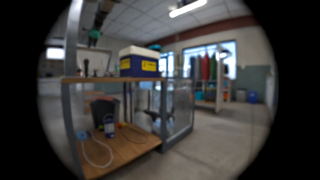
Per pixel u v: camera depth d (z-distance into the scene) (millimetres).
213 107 2918
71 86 5356
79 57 871
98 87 5264
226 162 890
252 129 1479
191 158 996
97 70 1100
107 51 1054
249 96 3206
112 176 768
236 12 3189
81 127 1630
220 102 2546
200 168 857
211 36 4206
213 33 4137
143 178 769
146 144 999
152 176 791
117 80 682
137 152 877
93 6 3012
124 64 898
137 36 5777
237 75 3661
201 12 3480
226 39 3820
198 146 1191
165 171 844
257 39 3084
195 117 2168
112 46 5660
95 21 616
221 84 2523
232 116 2135
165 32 5287
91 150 861
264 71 3038
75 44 510
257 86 3224
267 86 2739
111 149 901
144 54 898
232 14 3360
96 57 1015
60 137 1251
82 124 1748
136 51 840
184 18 3946
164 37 5943
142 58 893
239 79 3622
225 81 2260
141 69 891
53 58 6029
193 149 1140
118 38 5874
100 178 730
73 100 3816
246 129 1507
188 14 3659
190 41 4880
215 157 981
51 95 4660
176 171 841
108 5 491
